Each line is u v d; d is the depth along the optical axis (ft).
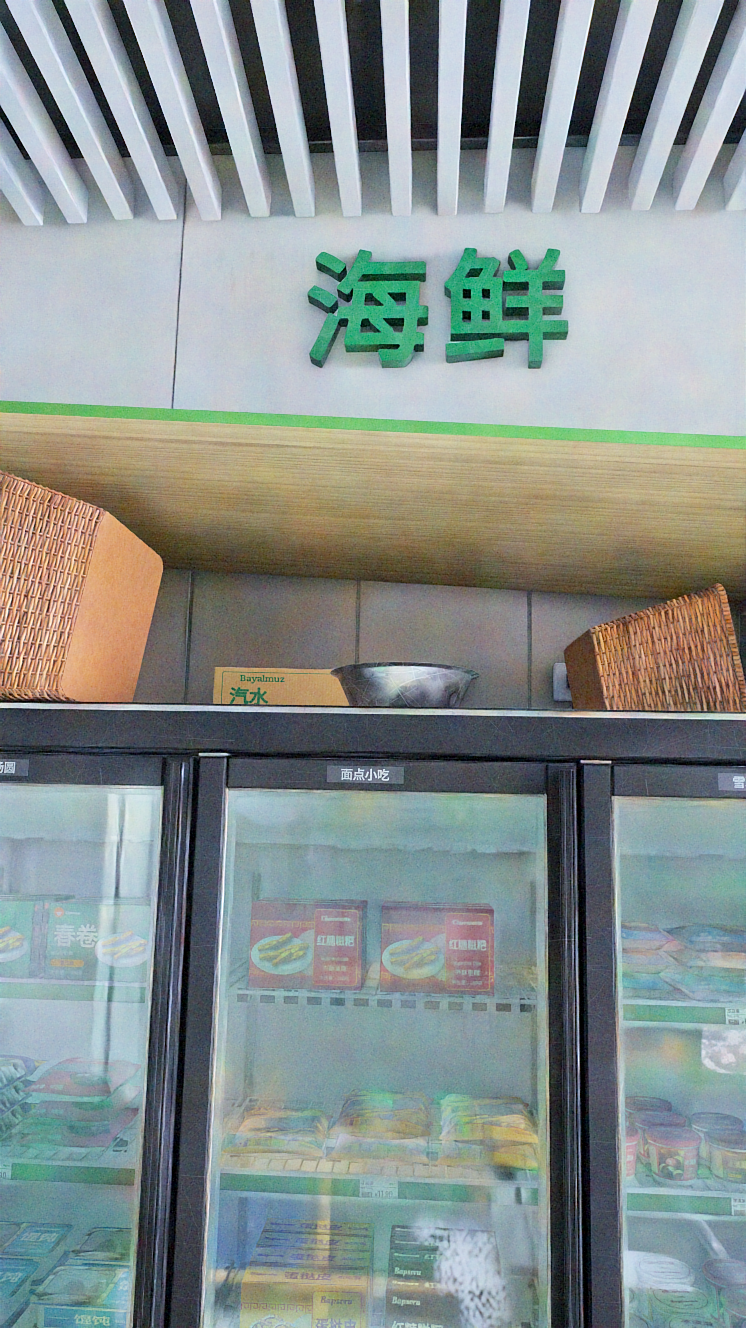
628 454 4.901
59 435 5.258
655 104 5.351
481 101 6.262
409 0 5.520
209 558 7.484
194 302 6.311
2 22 5.739
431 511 5.995
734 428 5.935
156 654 7.788
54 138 5.718
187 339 6.269
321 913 5.419
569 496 5.550
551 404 6.036
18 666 5.021
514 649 7.610
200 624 7.807
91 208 6.477
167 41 4.912
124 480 5.885
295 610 7.777
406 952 5.359
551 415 6.024
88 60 6.007
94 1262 5.709
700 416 5.961
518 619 7.649
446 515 6.047
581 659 6.487
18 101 5.235
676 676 6.061
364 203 6.355
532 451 4.960
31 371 6.301
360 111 6.374
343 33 4.761
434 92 6.197
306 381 6.166
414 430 4.838
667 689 6.063
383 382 6.132
